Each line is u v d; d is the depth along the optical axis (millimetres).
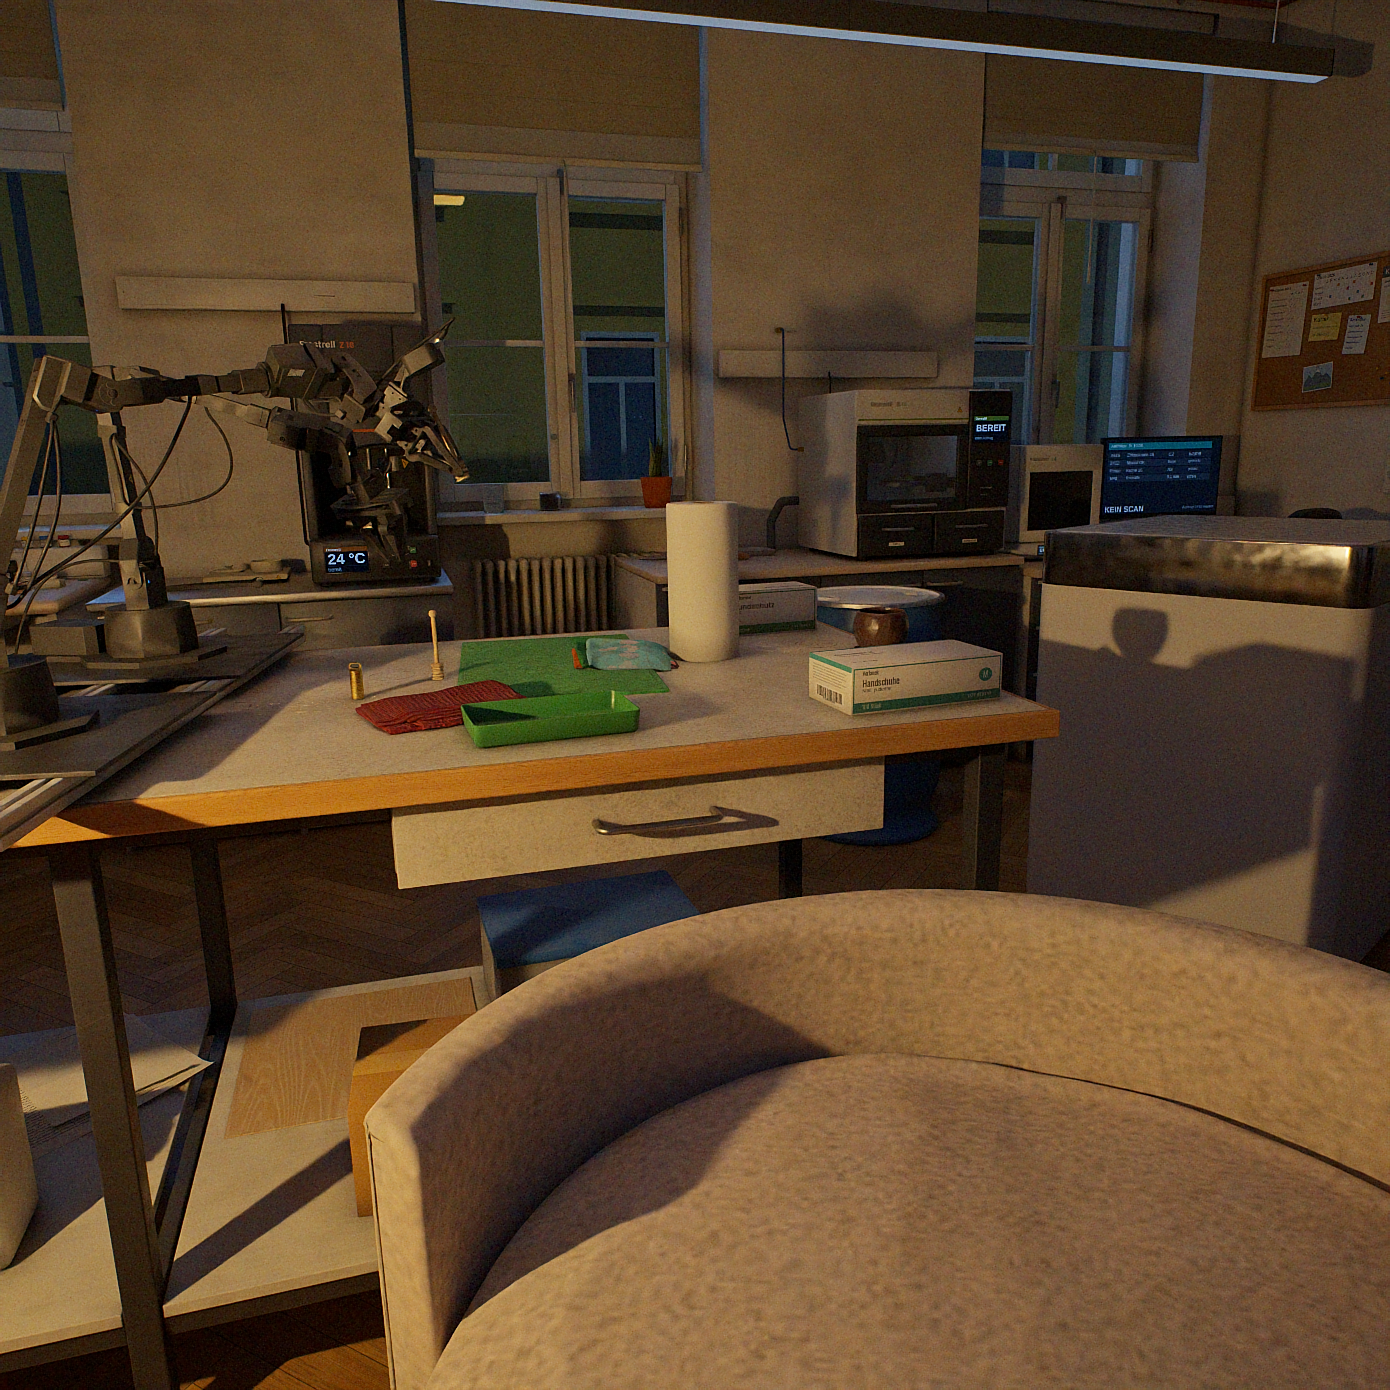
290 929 2799
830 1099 1171
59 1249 1388
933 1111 1158
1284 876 2285
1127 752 2494
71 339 3819
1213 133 4588
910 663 1425
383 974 2547
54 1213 1455
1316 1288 895
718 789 1341
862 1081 1219
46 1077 1774
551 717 1422
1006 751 4142
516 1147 1025
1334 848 2220
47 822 1094
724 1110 1146
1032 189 4733
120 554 1653
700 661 1786
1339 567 2112
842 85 4101
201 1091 1761
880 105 4158
